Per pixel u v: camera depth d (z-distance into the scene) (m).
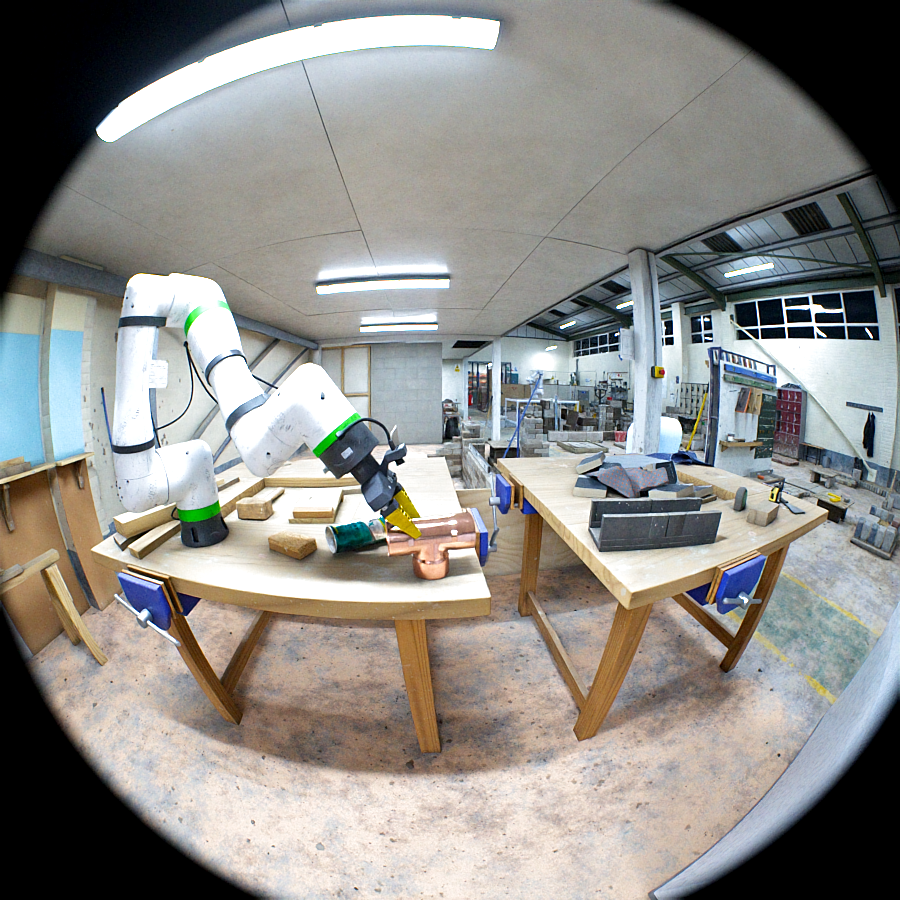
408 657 0.696
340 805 0.503
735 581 0.526
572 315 16.387
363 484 0.551
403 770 0.714
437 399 6.941
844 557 1.335
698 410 9.498
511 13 0.216
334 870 0.241
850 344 3.267
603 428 8.843
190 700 0.701
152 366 1.530
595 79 0.433
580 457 1.697
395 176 1.147
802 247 3.317
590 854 0.314
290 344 5.306
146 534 0.551
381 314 4.364
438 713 1.014
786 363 5.716
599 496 1.054
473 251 2.221
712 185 0.812
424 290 3.295
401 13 0.206
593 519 0.791
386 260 2.331
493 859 0.347
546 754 0.785
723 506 0.895
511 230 1.822
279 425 0.490
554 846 0.373
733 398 2.569
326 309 3.746
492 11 0.213
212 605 1.419
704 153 0.619
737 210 0.910
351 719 0.924
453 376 12.975
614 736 0.809
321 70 0.362
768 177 0.537
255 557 0.615
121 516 0.520
